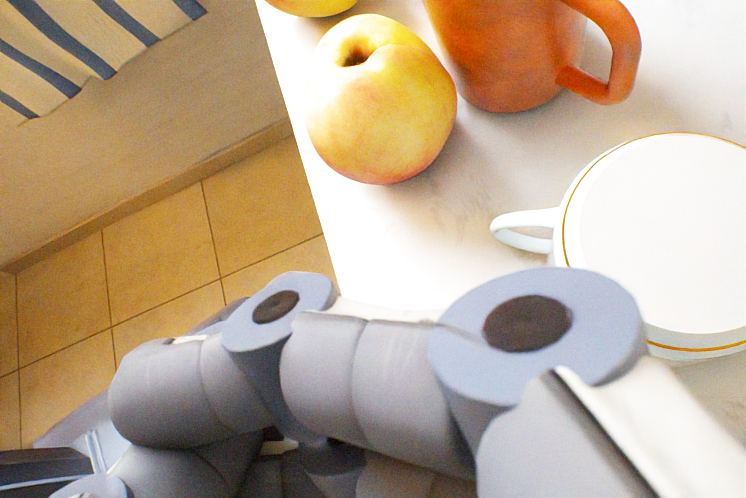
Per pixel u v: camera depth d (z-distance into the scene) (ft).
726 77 0.812
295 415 0.194
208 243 4.159
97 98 3.332
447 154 0.940
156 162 4.074
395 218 0.939
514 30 0.698
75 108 3.348
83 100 3.310
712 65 0.824
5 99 2.781
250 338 0.200
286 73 1.128
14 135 3.390
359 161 0.805
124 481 0.210
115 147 3.788
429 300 0.873
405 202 0.941
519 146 0.897
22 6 2.323
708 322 0.520
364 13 1.101
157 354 0.223
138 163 4.022
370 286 0.917
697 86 0.823
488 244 0.866
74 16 2.470
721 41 0.830
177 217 4.347
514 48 0.735
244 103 3.771
